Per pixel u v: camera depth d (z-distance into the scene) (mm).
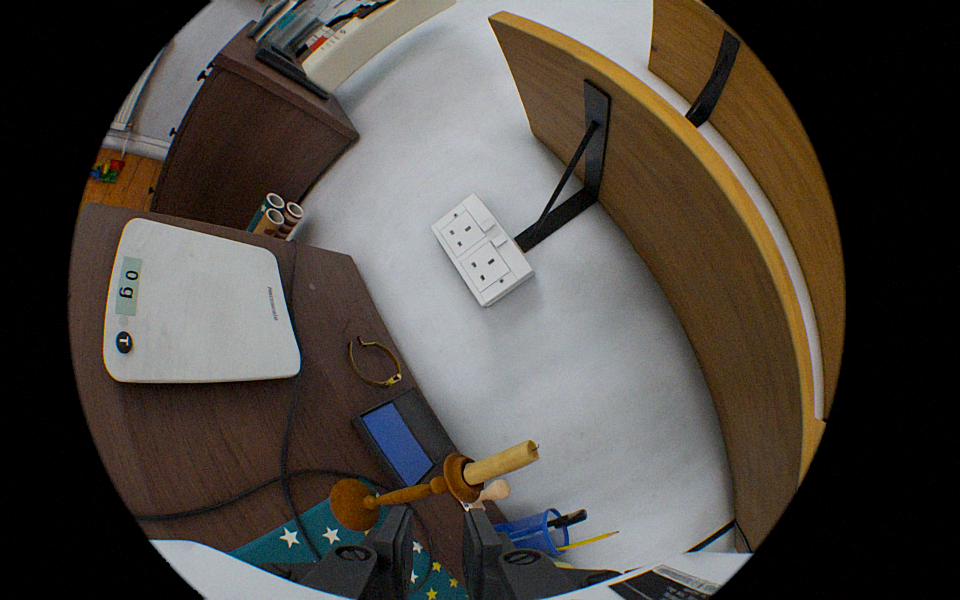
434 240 455
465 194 437
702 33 101
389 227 492
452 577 206
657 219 219
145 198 557
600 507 324
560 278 377
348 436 263
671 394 302
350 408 292
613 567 285
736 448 196
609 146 211
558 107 238
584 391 357
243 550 88
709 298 189
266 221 399
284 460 179
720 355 205
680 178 140
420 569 192
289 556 115
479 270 387
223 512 100
